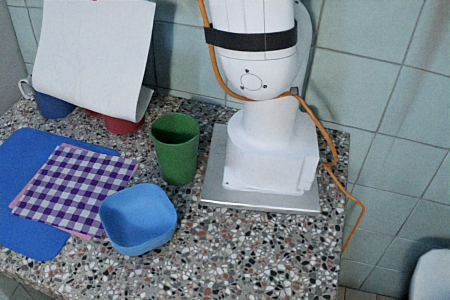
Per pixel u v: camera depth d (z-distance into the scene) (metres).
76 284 0.460
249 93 0.375
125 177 0.600
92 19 0.543
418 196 0.763
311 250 0.513
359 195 0.813
